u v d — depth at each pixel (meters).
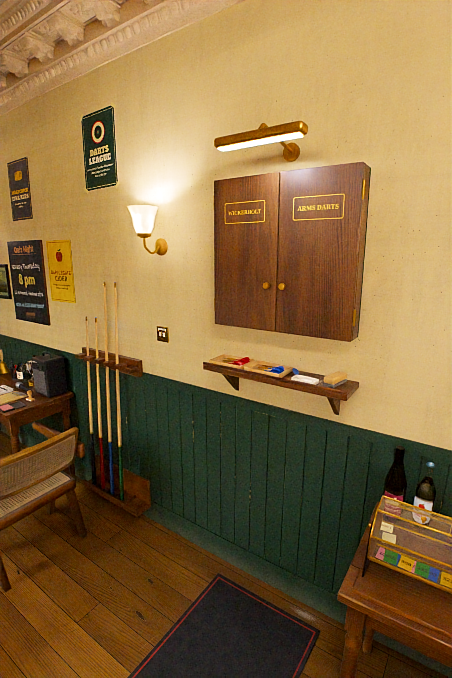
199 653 1.553
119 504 2.364
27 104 2.340
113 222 2.068
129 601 1.805
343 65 1.245
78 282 2.366
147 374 2.136
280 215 1.380
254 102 1.458
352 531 1.576
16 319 2.957
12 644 1.566
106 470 2.574
